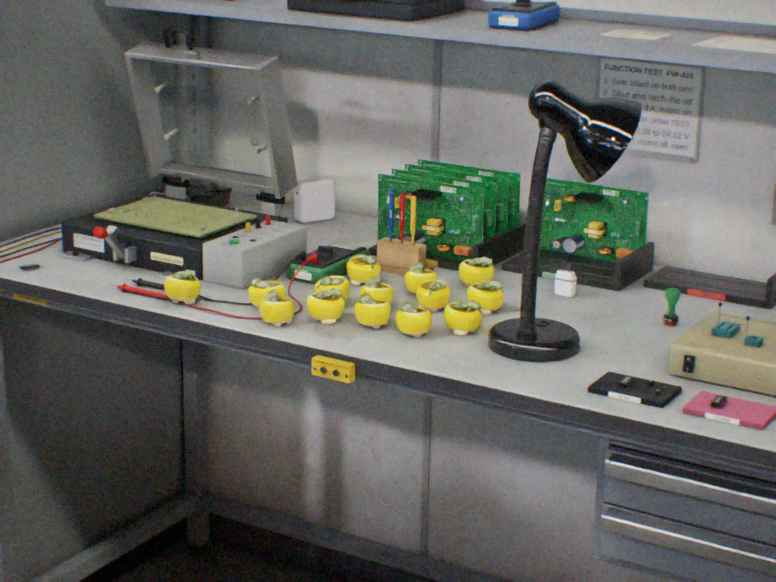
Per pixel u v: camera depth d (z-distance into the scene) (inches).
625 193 111.60
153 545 143.34
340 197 129.44
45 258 113.55
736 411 85.59
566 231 114.98
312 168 130.18
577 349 95.30
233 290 106.81
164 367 140.02
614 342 97.67
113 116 127.82
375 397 132.93
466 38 105.57
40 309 124.13
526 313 94.32
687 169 112.57
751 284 108.62
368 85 125.13
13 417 123.56
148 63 119.12
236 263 106.71
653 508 88.85
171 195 122.65
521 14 104.90
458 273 111.76
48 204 122.80
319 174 129.96
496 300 102.31
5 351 121.42
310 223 124.60
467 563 132.34
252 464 142.40
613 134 91.78
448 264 112.64
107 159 128.11
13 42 116.31
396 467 133.70
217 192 128.90
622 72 113.06
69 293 105.98
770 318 102.96
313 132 129.18
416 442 131.87
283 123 114.72
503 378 91.05
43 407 126.52
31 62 118.36
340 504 138.09
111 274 109.95
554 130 92.60
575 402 87.53
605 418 86.36
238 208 128.88
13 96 117.30
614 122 91.94
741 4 107.34
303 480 139.65
